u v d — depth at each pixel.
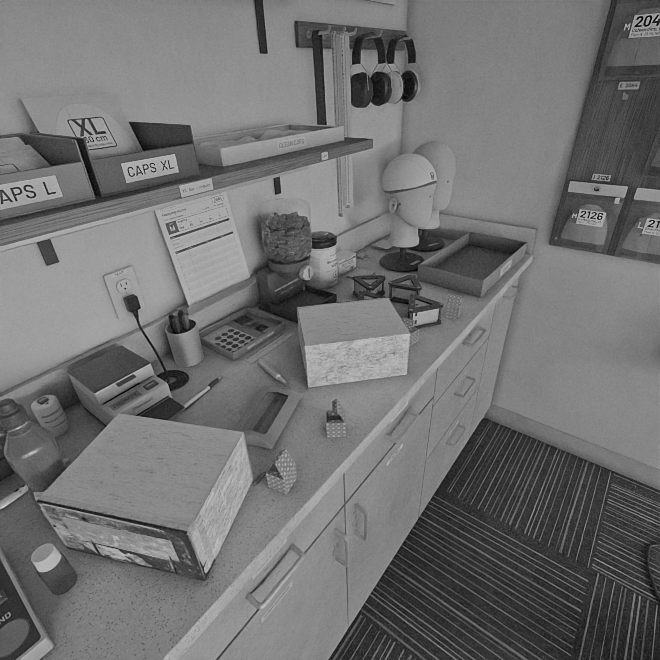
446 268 1.518
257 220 1.243
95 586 0.602
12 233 0.548
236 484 0.680
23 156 0.647
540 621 1.334
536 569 1.472
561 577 1.446
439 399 1.281
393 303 1.309
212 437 0.681
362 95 1.338
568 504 1.686
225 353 1.079
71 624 0.561
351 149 1.066
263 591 0.743
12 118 0.721
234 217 1.171
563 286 1.606
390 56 1.443
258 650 0.800
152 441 0.678
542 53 1.330
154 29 0.859
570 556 1.507
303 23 1.138
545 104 1.384
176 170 0.736
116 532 0.583
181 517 0.559
